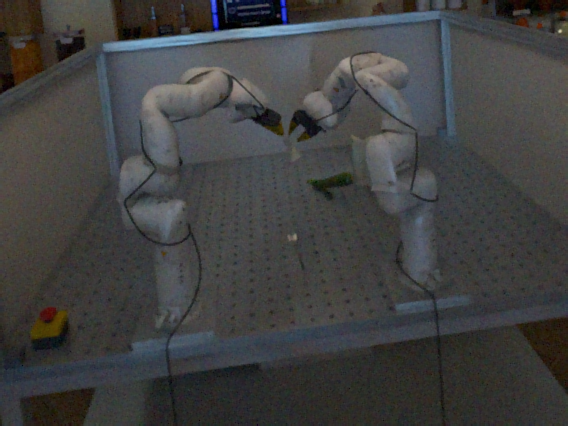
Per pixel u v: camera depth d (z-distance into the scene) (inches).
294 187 84.48
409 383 72.82
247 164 95.77
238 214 77.11
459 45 94.68
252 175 90.67
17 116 61.52
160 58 96.02
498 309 54.05
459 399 69.55
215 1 109.69
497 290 55.37
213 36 95.26
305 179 87.13
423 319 53.42
